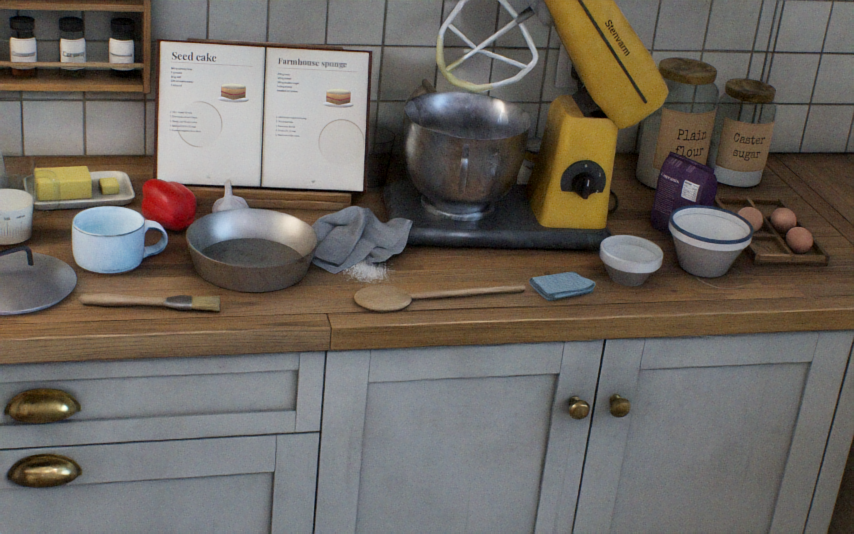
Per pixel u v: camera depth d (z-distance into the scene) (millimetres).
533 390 2165
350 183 2345
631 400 2211
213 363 1996
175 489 2088
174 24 2362
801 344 2243
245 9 2380
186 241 2186
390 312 2048
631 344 2161
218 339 1957
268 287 2057
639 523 2344
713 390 2252
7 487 2007
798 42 2671
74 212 2237
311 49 2327
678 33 2600
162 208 2177
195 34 2378
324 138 2333
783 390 2288
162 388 2004
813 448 2352
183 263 2120
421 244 2239
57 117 2387
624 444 2248
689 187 2325
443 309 2074
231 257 2137
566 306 2118
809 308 2192
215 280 2056
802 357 2256
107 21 2333
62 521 2065
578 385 2172
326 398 2070
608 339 2146
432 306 2077
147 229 2089
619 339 2151
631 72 2196
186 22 2365
